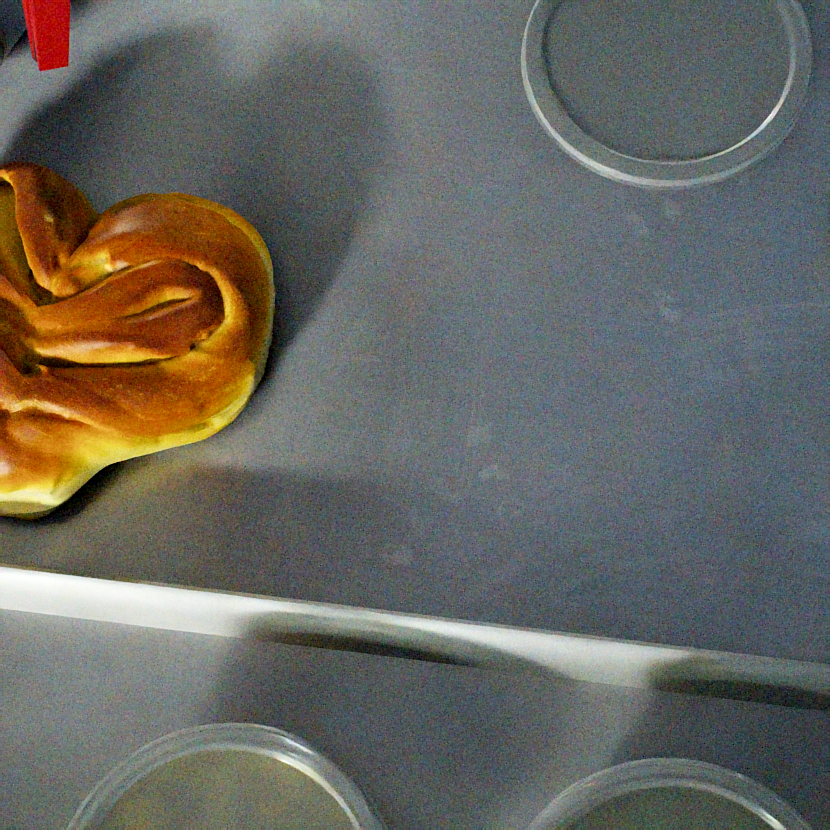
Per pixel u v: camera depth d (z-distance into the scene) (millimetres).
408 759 643
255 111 730
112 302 654
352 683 652
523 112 723
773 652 650
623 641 630
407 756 643
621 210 707
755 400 679
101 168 727
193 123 730
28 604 664
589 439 679
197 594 644
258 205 717
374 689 651
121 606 655
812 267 694
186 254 660
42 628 666
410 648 647
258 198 718
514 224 708
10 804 647
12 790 648
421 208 712
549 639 631
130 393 651
